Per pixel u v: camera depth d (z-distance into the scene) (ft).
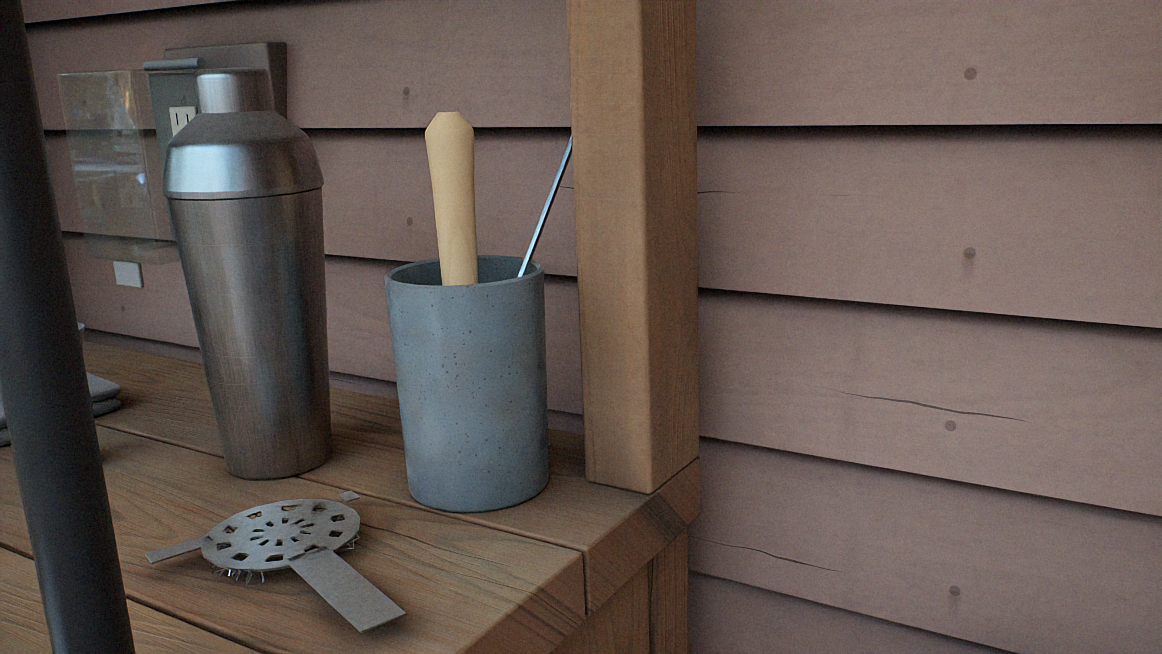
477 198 2.329
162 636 1.415
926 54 1.717
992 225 1.731
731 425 2.087
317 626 1.425
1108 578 1.772
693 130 1.811
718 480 2.168
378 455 2.068
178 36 2.777
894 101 1.753
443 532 1.705
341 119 2.473
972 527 1.890
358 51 2.421
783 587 2.110
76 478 0.992
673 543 2.004
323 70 2.490
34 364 0.949
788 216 1.927
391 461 2.032
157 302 3.099
